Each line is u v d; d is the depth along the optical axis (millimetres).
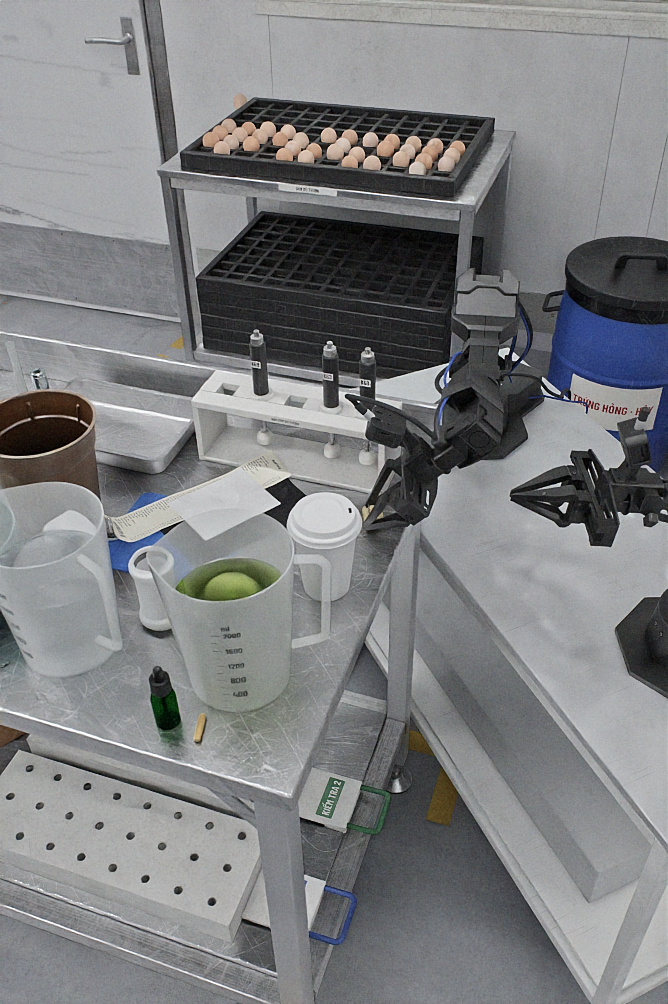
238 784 977
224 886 1476
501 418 1196
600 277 2419
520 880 1585
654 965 1454
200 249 3304
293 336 2672
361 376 1260
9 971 1678
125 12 2855
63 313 3629
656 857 1138
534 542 1522
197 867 1501
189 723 1033
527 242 2892
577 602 1415
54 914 1515
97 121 3121
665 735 1224
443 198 2251
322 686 1070
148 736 1021
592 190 2728
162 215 3267
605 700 1271
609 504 1104
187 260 3355
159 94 2990
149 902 1471
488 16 2528
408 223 2985
